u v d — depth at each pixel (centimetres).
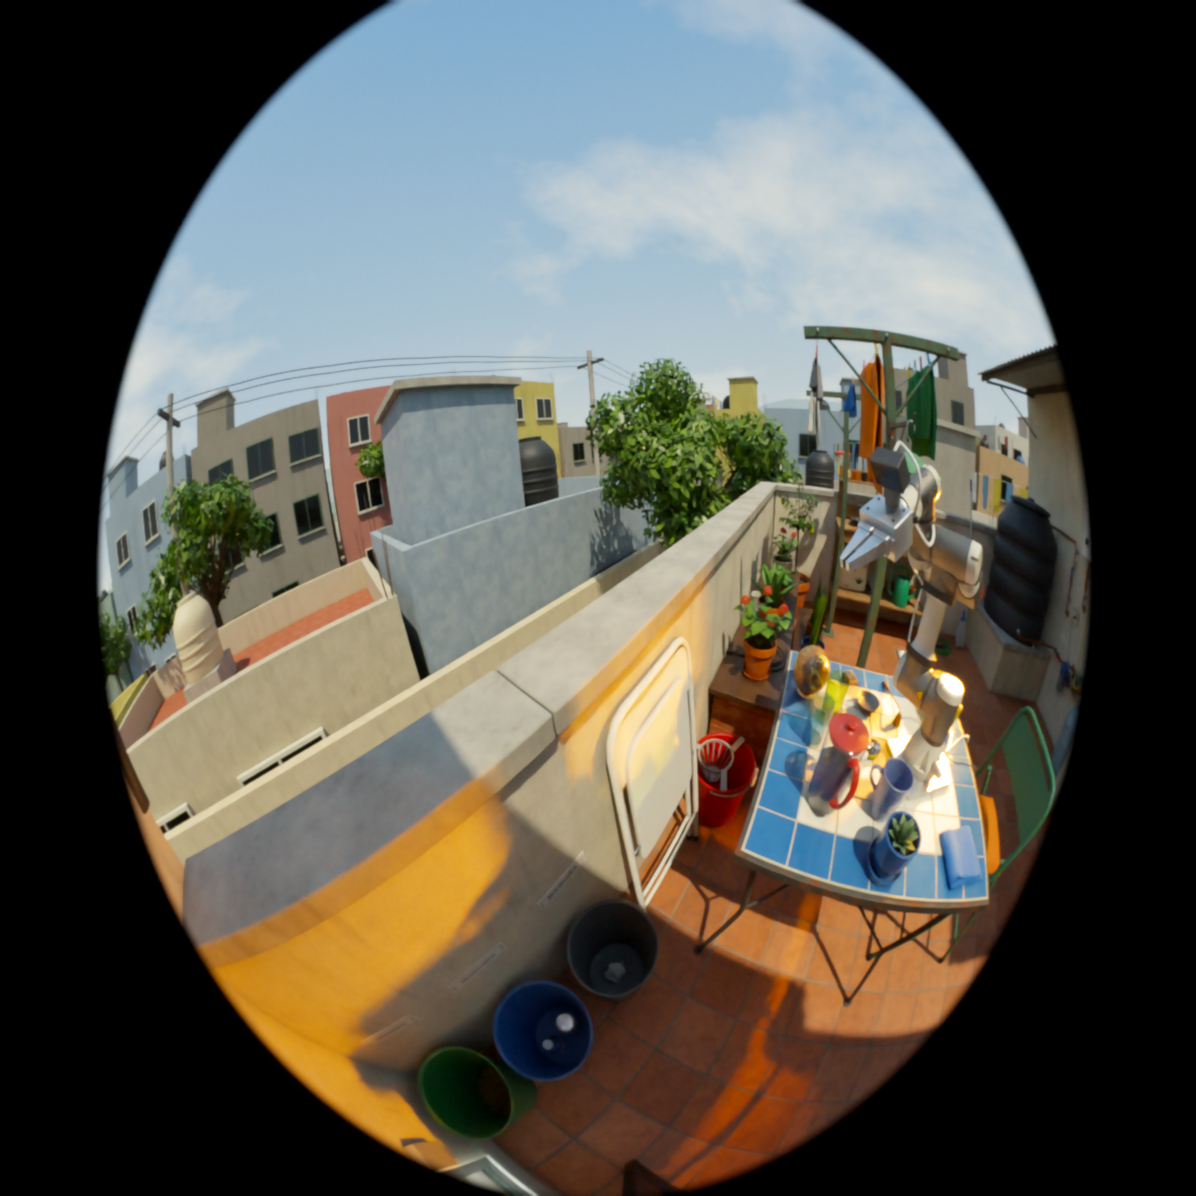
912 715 52.3
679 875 96.6
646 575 93.6
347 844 23.2
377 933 22.7
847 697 69.5
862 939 41.9
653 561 104.1
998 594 82.7
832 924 54.9
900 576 178.4
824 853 37.2
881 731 54.2
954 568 25.9
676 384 401.0
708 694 134.9
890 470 30.0
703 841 107.4
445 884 33.5
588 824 64.0
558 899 58.4
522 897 47.9
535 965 54.1
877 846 28.7
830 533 241.6
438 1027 27.3
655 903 88.1
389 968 22.7
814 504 227.3
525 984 45.6
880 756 48.4
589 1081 31.2
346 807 27.8
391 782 33.4
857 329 65.2
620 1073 33.3
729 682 130.8
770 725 118.4
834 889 30.3
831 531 240.5
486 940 40.2
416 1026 23.0
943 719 32.0
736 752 122.6
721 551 112.8
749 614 125.1
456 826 33.3
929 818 27.3
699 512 348.7
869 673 74.1
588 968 66.9
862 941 41.3
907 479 28.6
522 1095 20.1
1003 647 67.2
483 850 39.5
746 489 435.3
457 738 42.1
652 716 74.5
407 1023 21.4
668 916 82.7
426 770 36.2
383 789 32.1
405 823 28.3
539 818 49.7
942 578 36.9
